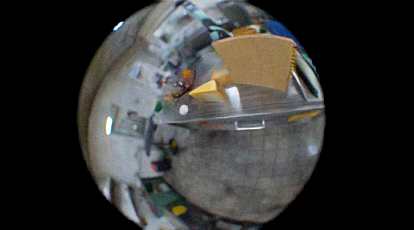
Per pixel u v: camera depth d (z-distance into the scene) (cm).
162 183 166.2
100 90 64.6
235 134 97.8
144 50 173.5
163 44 176.4
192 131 149.9
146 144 121.5
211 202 77.0
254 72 17.6
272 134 64.7
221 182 85.7
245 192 57.4
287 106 13.7
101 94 71.4
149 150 98.6
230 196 66.7
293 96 11.7
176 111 52.7
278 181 34.2
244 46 10.6
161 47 184.3
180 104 51.7
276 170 44.6
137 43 122.0
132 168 139.2
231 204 57.4
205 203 81.3
